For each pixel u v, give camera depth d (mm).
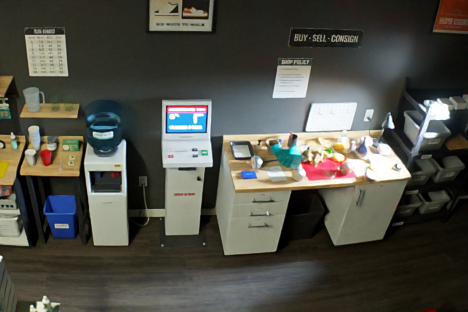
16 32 3188
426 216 4049
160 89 3540
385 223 3735
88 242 3810
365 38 3518
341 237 3741
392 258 3745
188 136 3576
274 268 3667
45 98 3470
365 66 3643
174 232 3934
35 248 3674
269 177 3415
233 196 3357
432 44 3616
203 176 3631
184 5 3230
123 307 3227
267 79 3599
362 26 3465
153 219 4135
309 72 3606
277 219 3520
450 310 3122
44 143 3617
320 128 3869
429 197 4299
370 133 3951
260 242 3635
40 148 3553
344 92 3742
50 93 3454
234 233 3543
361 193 3437
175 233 3941
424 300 3269
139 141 3753
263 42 3441
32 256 3588
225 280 3537
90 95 3500
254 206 3418
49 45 3262
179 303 3304
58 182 3879
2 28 3160
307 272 3628
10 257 3540
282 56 3516
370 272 3608
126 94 3529
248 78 3577
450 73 3785
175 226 3897
